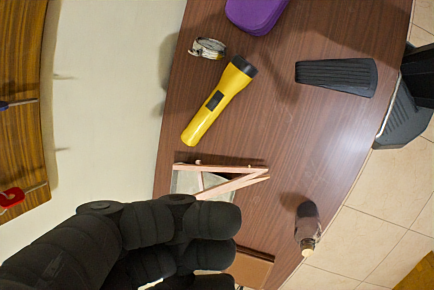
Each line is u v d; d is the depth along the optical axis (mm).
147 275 75
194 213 78
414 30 685
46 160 185
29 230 175
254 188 330
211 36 288
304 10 227
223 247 85
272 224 335
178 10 298
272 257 348
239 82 260
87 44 183
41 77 149
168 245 85
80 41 174
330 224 1193
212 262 82
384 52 199
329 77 227
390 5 173
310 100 261
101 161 273
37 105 144
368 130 237
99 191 287
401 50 187
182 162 347
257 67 276
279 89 273
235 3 224
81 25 165
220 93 275
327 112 255
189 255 85
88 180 258
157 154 390
